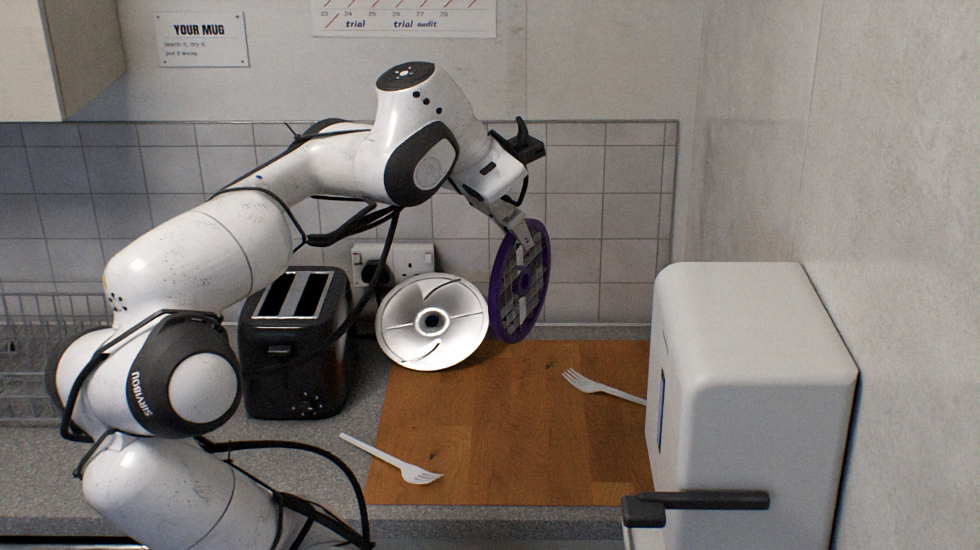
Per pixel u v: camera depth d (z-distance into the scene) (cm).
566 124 198.0
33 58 163.8
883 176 94.3
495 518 162.1
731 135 163.0
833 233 109.5
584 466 173.5
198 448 109.1
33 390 196.5
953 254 79.0
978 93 74.7
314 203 206.3
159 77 196.7
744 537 108.1
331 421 186.3
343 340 187.9
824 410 101.0
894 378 91.5
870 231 97.9
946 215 80.3
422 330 203.6
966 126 76.7
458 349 200.9
